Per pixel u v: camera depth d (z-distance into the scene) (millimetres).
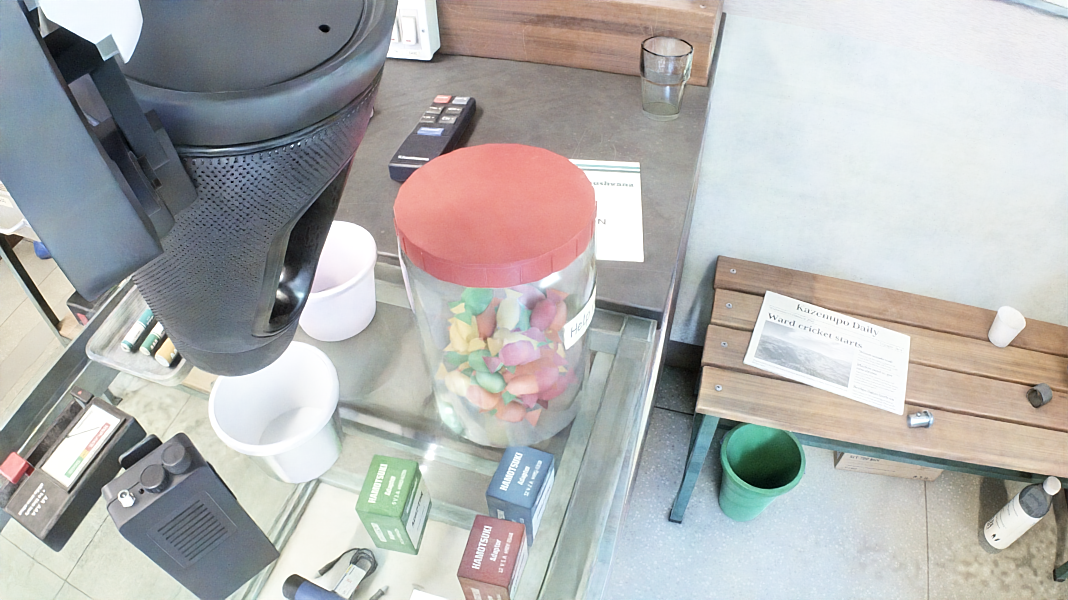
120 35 76
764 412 1002
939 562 1205
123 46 79
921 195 1094
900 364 1056
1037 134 932
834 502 1334
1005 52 865
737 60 1041
